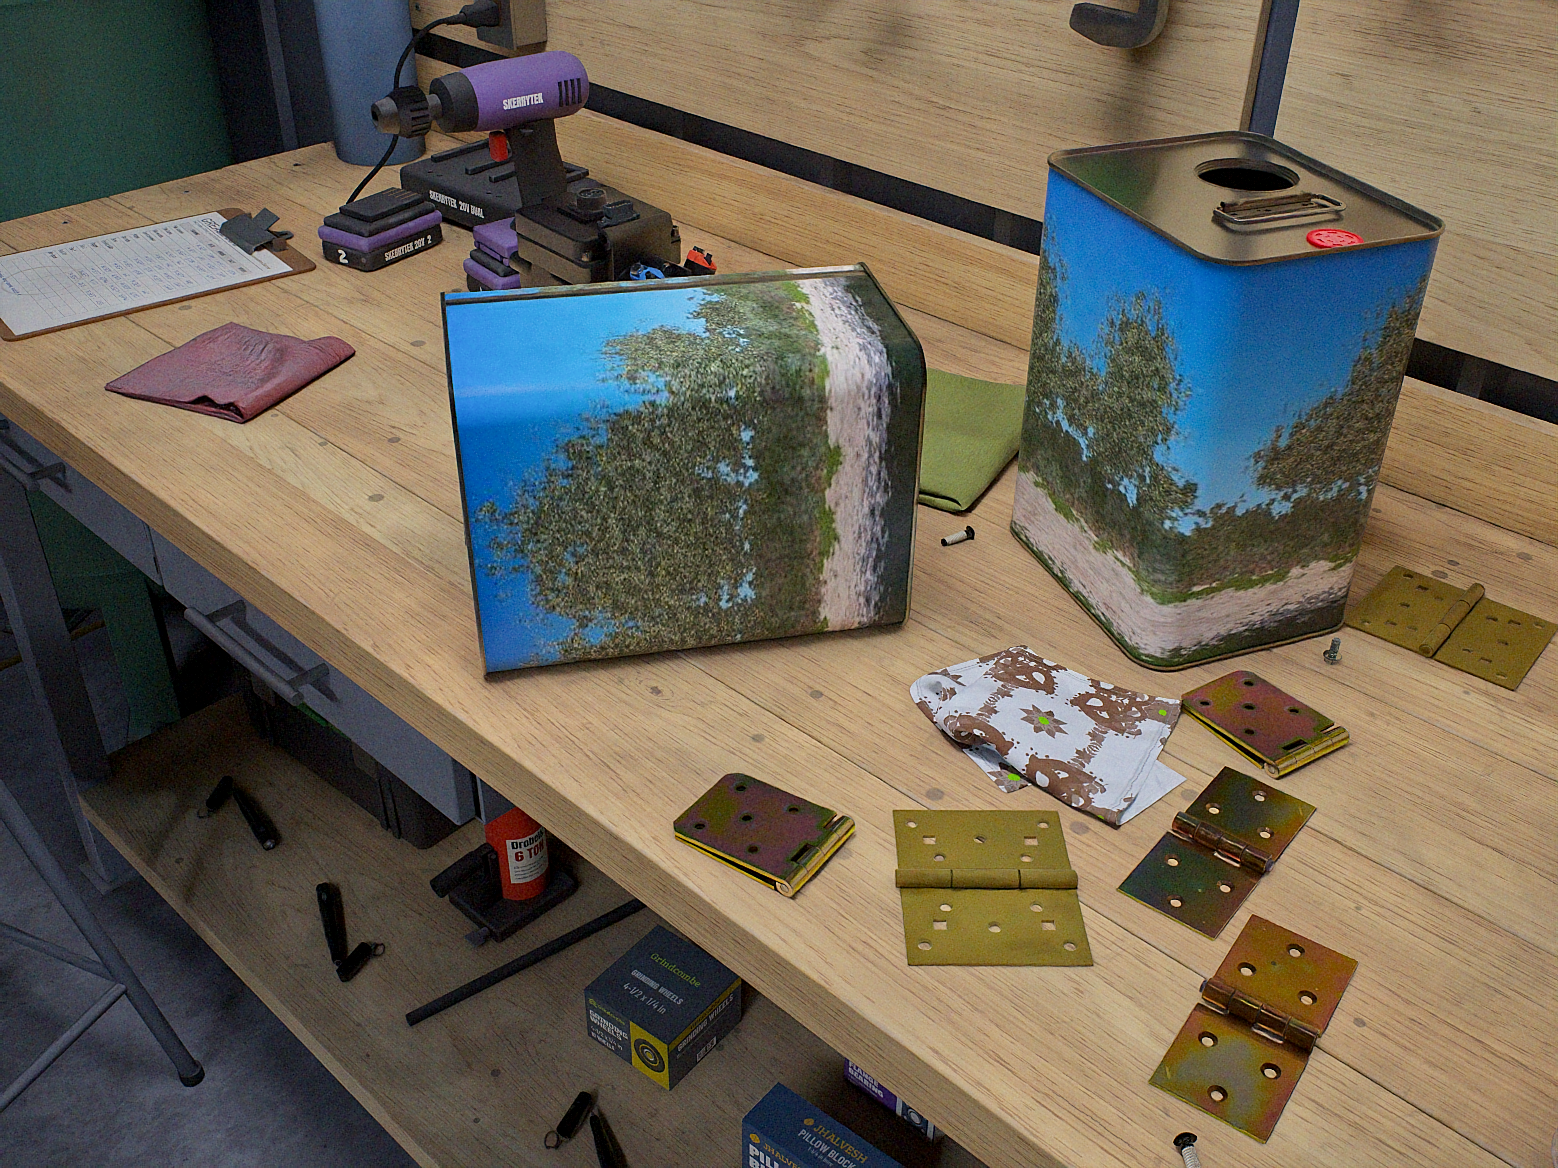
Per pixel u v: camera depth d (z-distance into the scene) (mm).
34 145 1858
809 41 1488
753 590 1006
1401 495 1234
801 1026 1683
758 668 1025
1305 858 879
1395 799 923
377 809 1933
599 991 1623
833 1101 1600
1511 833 899
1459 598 1104
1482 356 1147
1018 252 1428
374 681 1050
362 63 1812
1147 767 941
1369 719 988
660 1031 1580
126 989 1695
